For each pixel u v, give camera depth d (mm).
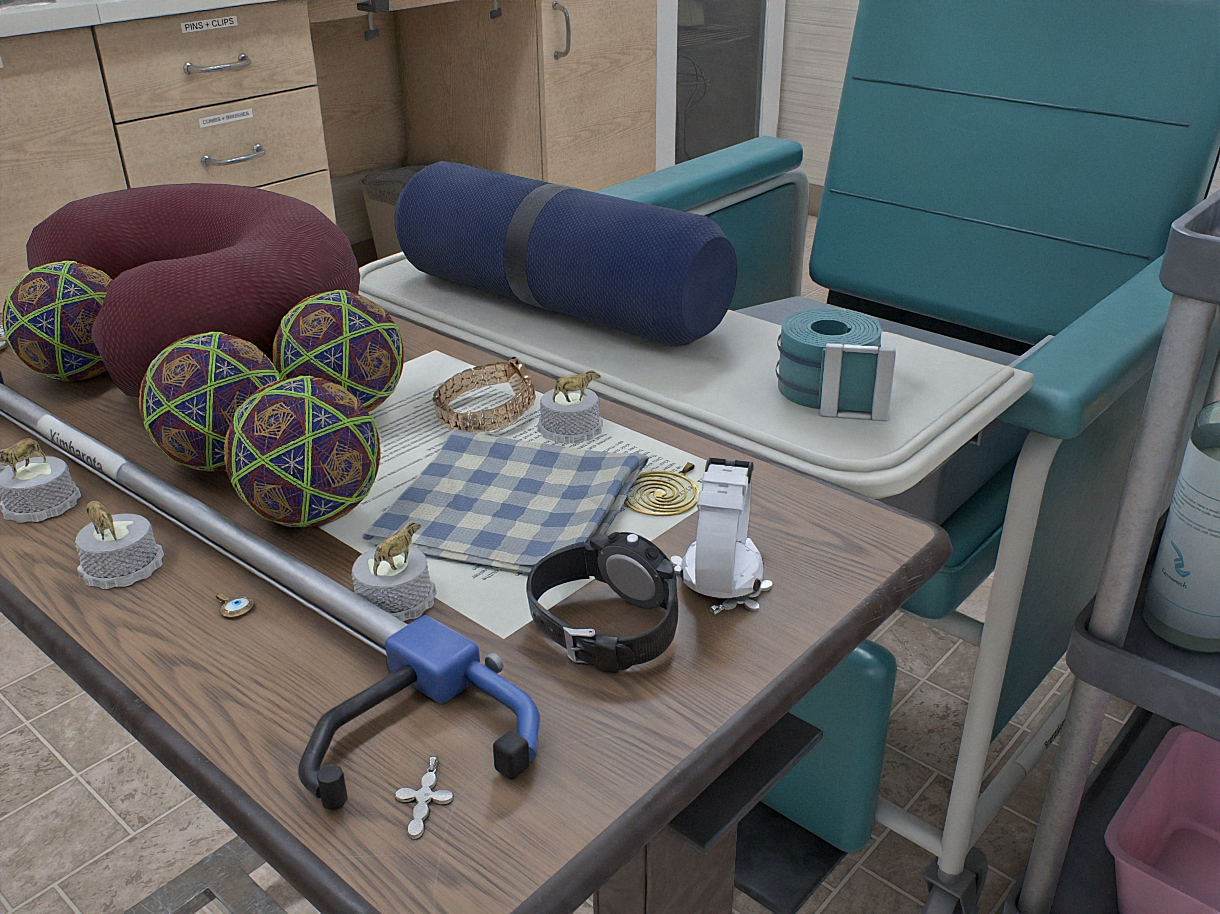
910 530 644
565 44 2641
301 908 1310
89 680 543
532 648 557
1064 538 1066
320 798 473
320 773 459
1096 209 1329
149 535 615
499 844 450
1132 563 882
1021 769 1246
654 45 2877
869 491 733
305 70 2150
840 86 3330
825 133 3423
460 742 500
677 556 620
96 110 1881
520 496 673
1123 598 899
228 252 781
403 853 447
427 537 636
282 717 516
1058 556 1071
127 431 761
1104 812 1241
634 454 696
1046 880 1063
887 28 1456
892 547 630
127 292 741
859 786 1145
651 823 465
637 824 460
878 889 1324
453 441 729
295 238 815
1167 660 939
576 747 497
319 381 636
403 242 1011
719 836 512
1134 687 906
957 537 1082
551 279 914
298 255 799
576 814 463
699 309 879
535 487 682
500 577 609
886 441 773
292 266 789
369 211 2912
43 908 1315
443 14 2766
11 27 1716
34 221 1864
